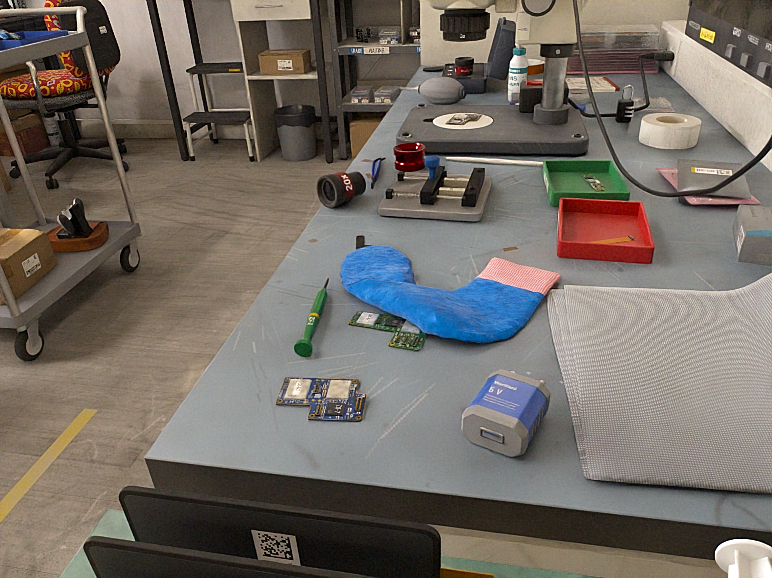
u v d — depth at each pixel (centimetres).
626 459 35.6
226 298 205.1
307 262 60.8
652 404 39.4
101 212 278.4
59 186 312.6
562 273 56.4
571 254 58.6
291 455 38.1
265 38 329.2
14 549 122.0
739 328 46.3
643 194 72.0
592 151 86.6
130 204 217.1
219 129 372.4
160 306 202.6
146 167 332.9
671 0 132.9
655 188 73.4
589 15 137.5
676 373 42.3
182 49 352.6
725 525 32.2
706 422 37.9
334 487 36.5
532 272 55.4
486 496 34.6
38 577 116.2
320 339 49.0
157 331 189.4
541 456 37.0
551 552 46.2
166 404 158.8
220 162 334.2
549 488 34.9
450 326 46.7
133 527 27.6
